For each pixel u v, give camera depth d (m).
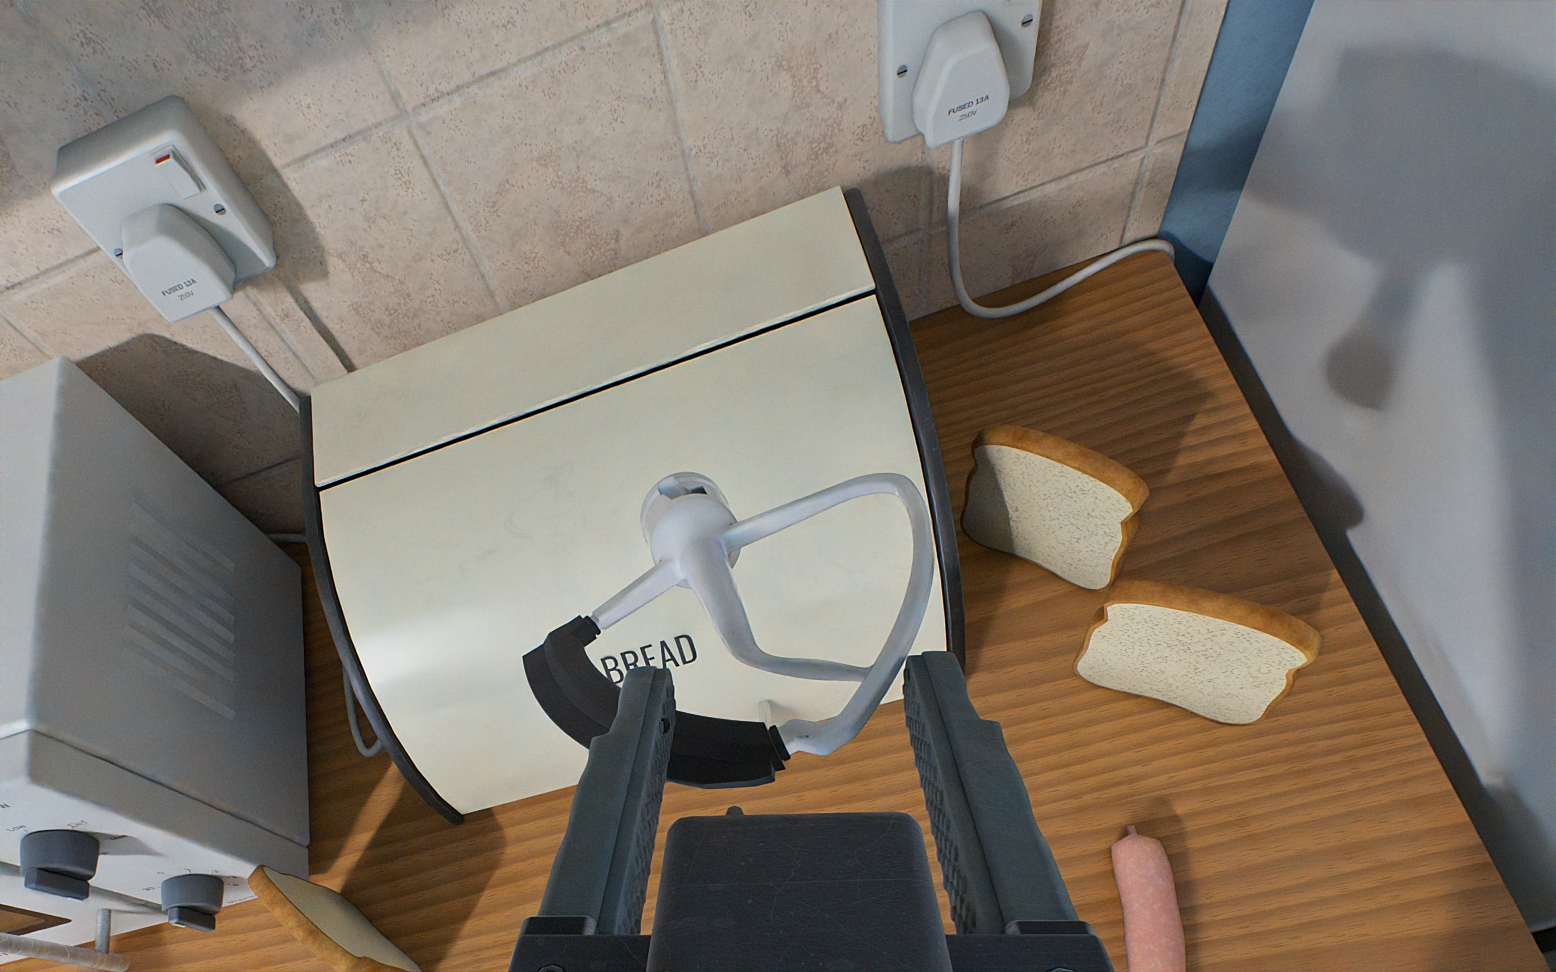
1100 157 0.603
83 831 0.524
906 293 0.679
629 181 0.567
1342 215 0.529
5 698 0.477
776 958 0.092
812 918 0.096
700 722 0.228
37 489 0.525
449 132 0.523
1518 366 0.439
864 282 0.501
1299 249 0.573
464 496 0.544
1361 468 0.567
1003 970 0.115
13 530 0.519
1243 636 0.467
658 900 0.103
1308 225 0.559
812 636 0.546
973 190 0.610
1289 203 0.571
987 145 0.583
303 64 0.481
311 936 0.551
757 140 0.556
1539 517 0.449
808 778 0.613
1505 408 0.452
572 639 0.300
